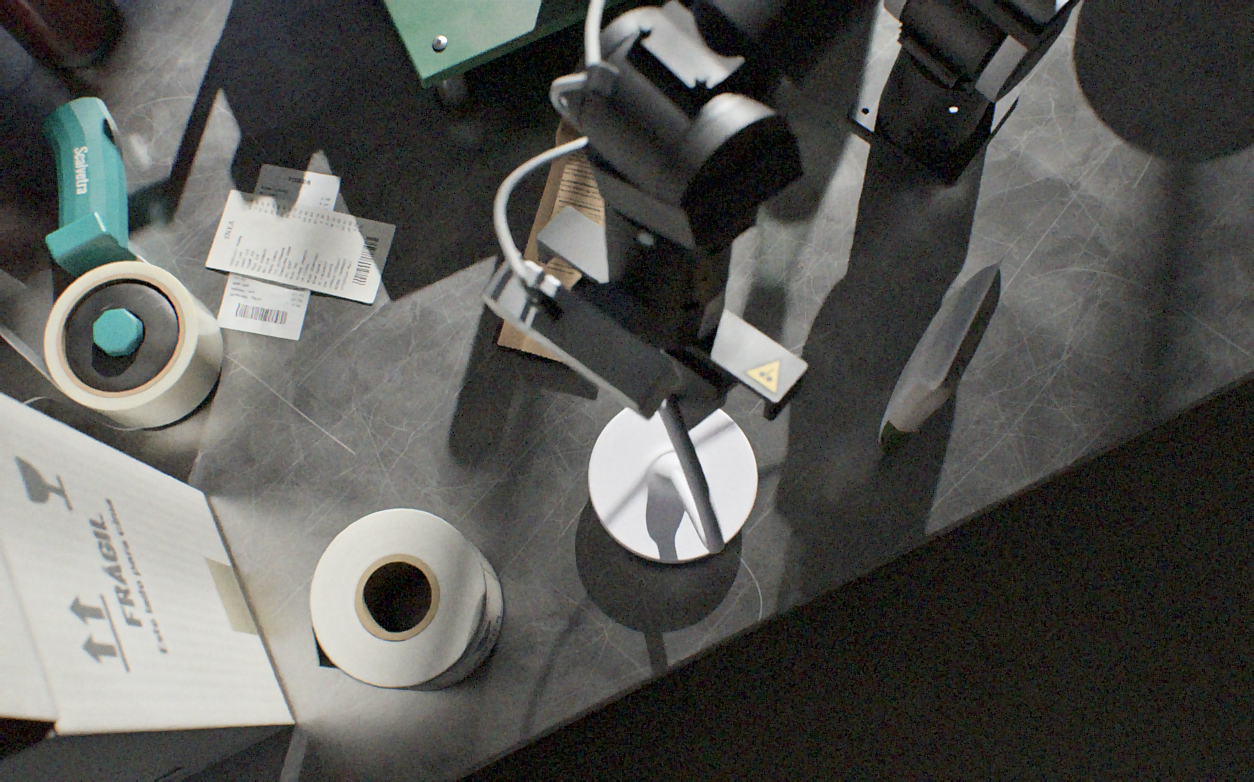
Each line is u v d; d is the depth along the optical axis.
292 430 0.781
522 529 0.763
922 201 0.816
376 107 0.839
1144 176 0.819
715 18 0.434
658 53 0.432
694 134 0.425
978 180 0.820
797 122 0.832
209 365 0.768
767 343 0.561
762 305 0.799
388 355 0.793
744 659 1.600
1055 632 1.605
